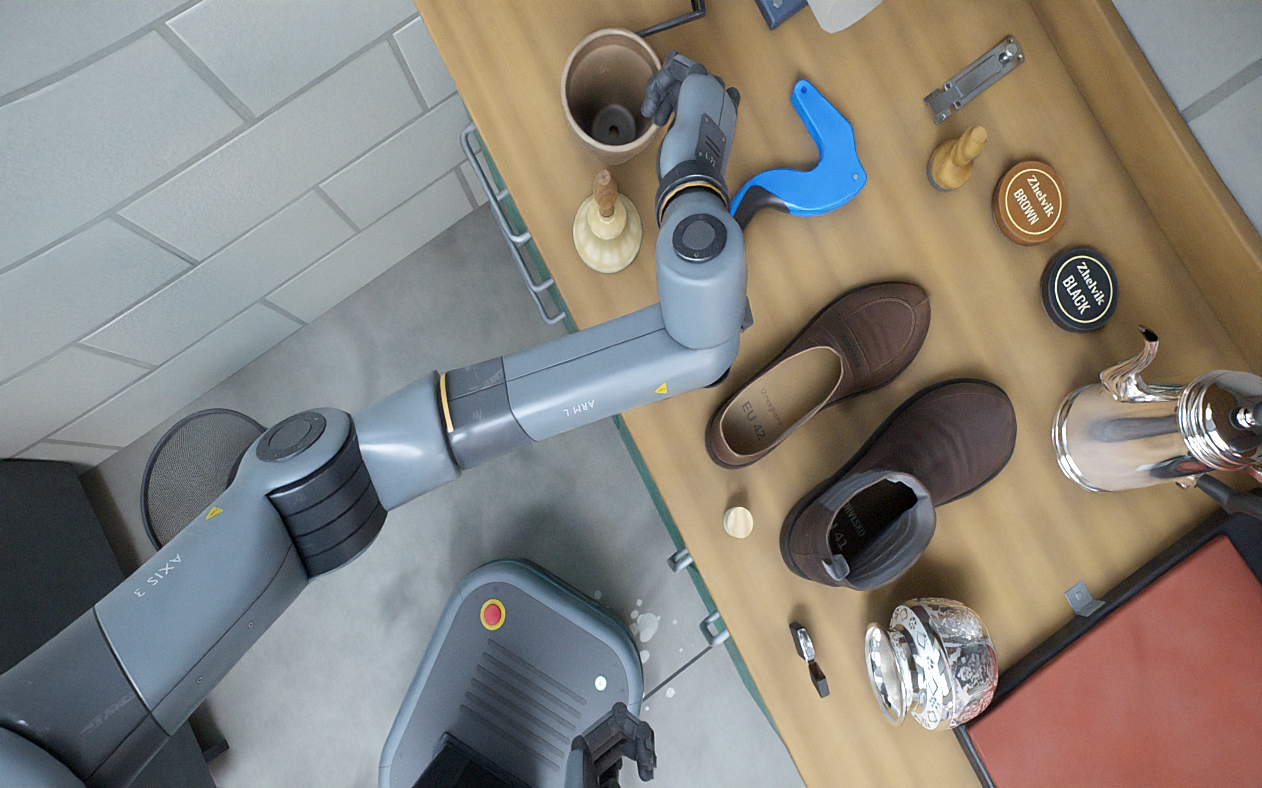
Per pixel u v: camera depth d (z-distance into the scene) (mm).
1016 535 900
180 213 1233
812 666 841
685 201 635
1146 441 774
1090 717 840
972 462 852
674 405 908
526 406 639
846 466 874
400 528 1773
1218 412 708
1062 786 832
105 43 926
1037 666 856
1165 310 930
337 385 1804
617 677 1505
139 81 991
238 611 541
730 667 1756
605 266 914
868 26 960
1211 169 864
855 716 876
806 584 890
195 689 522
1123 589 876
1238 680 848
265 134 1200
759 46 955
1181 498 908
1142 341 926
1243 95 815
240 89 1094
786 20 956
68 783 455
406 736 1487
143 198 1160
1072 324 902
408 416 626
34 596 1436
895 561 745
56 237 1130
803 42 956
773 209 934
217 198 1255
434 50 1278
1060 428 905
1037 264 933
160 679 501
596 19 954
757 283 925
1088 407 857
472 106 940
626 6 956
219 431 1788
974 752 846
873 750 873
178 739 1585
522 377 654
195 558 536
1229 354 926
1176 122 869
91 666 484
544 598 1519
